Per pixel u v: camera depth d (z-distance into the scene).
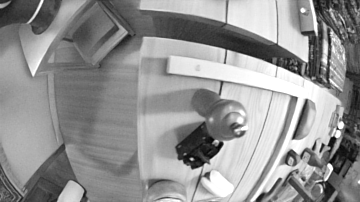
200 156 0.227
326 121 0.447
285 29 0.213
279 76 0.288
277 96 0.305
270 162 0.377
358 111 1.698
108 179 1.294
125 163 1.245
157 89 0.261
